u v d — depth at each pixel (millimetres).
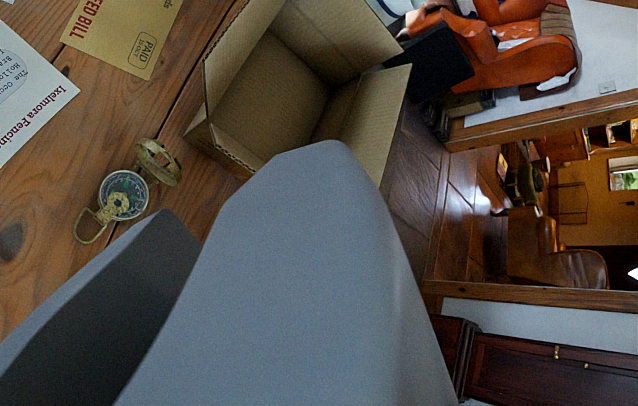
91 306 57
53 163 296
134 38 354
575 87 1793
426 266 2173
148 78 366
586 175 5129
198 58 413
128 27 349
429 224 2232
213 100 321
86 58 319
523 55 1745
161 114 377
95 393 53
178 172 316
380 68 1993
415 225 2106
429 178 2281
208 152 402
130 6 350
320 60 517
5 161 266
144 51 362
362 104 473
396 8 457
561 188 5406
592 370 1087
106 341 58
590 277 2238
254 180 63
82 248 310
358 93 494
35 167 284
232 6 451
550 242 2550
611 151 4893
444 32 1704
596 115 1660
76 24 311
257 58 470
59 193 299
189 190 397
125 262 65
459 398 1430
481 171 3025
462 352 1504
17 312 264
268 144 475
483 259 2913
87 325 56
